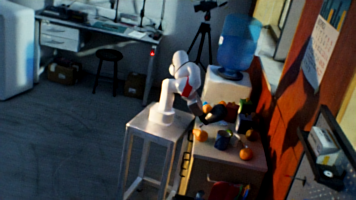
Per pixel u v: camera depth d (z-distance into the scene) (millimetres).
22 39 3597
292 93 1961
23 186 2691
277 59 2910
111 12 4272
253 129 2398
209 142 2149
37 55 3981
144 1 4098
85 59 4608
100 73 4657
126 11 4327
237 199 1537
